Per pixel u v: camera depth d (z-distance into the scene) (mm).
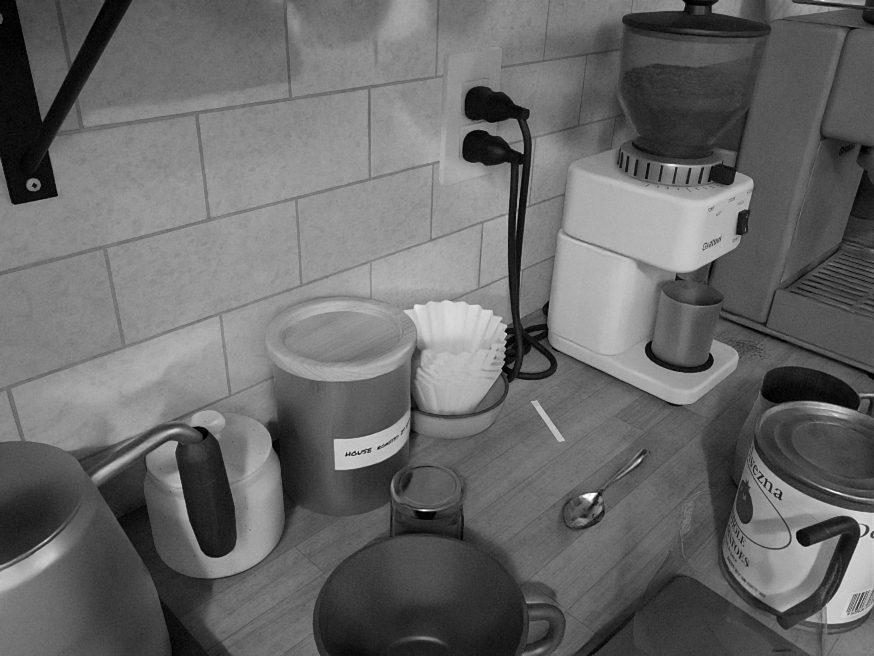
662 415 717
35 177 433
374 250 662
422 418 641
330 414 531
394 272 691
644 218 677
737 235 722
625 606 514
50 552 335
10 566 321
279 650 473
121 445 546
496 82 691
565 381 763
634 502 608
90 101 444
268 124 538
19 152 422
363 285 668
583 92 805
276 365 541
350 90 579
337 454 548
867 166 792
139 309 517
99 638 358
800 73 736
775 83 755
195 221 523
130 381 532
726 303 871
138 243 499
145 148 479
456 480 522
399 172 649
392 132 627
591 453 661
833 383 611
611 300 735
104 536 368
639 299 751
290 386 533
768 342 853
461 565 454
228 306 570
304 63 541
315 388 522
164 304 530
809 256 871
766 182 794
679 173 667
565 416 709
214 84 497
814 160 763
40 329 472
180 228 517
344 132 590
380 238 662
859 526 427
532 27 706
